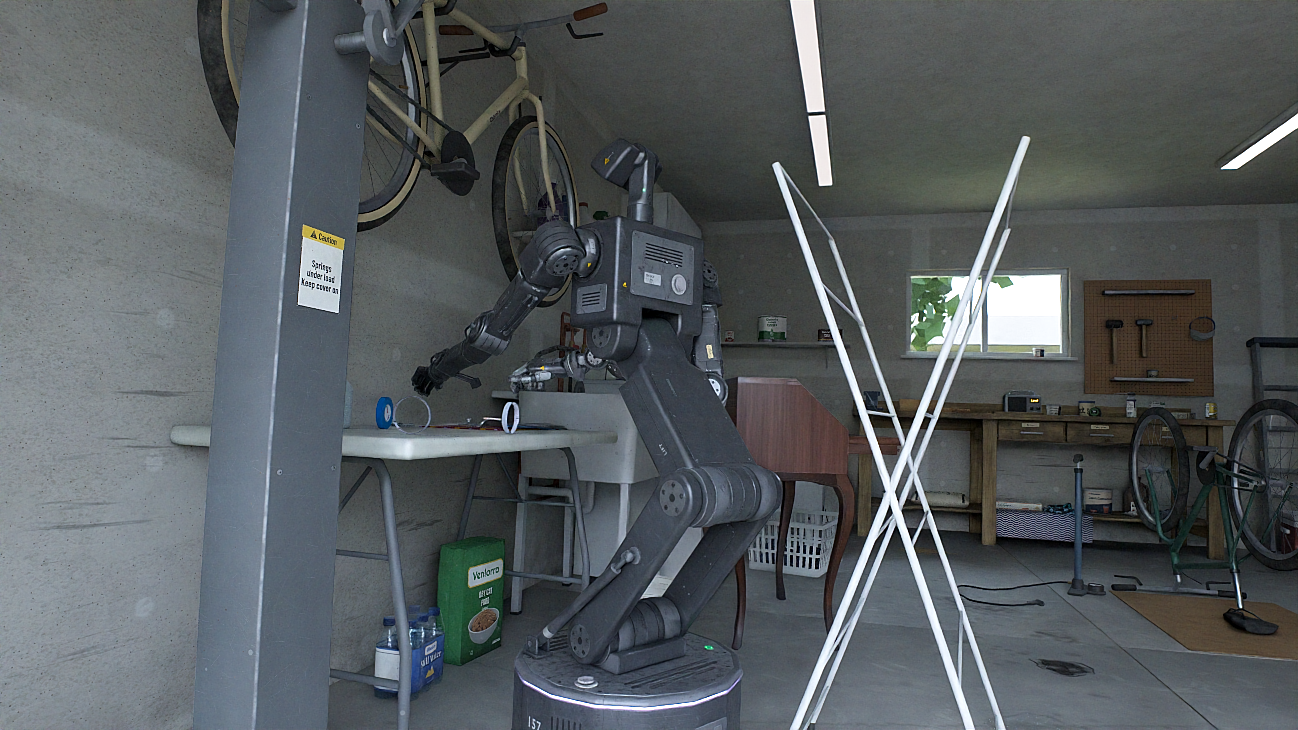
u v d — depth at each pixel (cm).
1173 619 295.7
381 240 218.7
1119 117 375.2
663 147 448.6
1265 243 499.3
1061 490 524.4
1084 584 357.8
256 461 98.0
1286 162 422.4
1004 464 536.8
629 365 160.3
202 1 119.0
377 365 217.9
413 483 236.7
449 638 220.0
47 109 125.0
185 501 154.3
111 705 137.7
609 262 155.5
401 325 229.3
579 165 373.6
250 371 99.6
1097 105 362.8
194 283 155.8
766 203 556.9
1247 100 346.7
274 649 98.4
